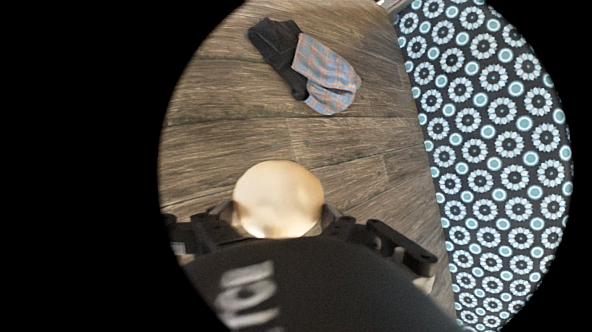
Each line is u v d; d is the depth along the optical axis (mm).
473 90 532
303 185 136
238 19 254
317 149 343
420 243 566
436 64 586
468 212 623
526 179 484
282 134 298
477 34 480
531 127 450
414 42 616
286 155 299
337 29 424
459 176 620
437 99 613
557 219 435
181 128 197
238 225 235
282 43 301
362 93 459
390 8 615
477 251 625
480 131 546
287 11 326
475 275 644
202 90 217
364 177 424
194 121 209
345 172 385
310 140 335
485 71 496
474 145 567
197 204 203
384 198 466
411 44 625
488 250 597
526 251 511
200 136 213
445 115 608
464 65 530
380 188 460
